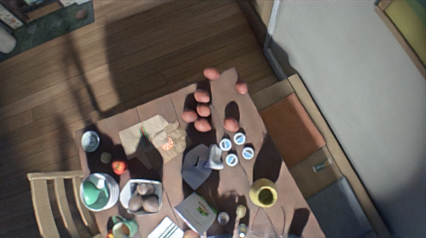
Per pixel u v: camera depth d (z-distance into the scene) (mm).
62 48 1859
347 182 1185
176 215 814
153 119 1011
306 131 1319
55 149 1420
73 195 1282
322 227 1045
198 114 1055
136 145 938
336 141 1333
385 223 1119
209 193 882
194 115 1006
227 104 1096
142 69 1878
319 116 1406
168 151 948
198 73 1925
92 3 2143
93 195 680
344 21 946
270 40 1839
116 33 2016
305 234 825
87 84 1736
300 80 1517
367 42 858
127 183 778
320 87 1353
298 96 1457
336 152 1298
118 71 1837
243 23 2220
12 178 1219
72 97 1656
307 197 1153
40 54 1791
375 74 872
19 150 1342
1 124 1402
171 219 803
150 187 783
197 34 2109
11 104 1507
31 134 1430
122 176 860
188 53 2006
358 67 961
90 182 710
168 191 862
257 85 1931
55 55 1813
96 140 910
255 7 1934
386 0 678
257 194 750
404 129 799
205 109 1014
